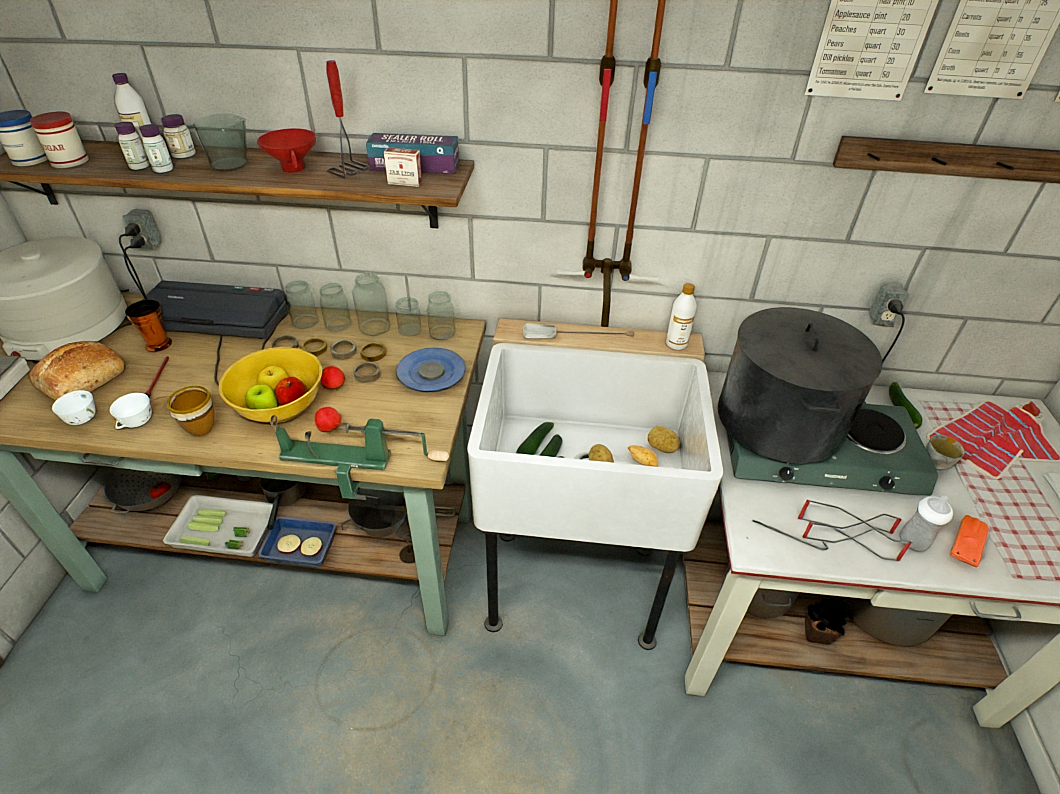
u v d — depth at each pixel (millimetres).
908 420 1714
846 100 1443
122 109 1555
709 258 1745
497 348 1855
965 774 1808
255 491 2257
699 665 1845
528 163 1628
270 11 1458
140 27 1512
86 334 1789
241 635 2101
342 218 1794
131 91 1551
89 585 2178
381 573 2019
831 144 1510
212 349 1833
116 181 1524
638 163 1537
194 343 1853
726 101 1475
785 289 1780
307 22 1465
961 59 1356
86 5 1491
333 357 1813
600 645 2095
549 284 1864
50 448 1572
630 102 1503
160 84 1597
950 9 1303
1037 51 1328
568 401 1962
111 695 1943
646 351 1841
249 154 1645
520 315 1944
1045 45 1319
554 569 2312
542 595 2231
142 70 1580
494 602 2028
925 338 1830
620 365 1849
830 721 1919
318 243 1857
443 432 1592
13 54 1587
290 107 1601
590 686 1993
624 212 1686
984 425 1806
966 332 1803
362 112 1589
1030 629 1890
